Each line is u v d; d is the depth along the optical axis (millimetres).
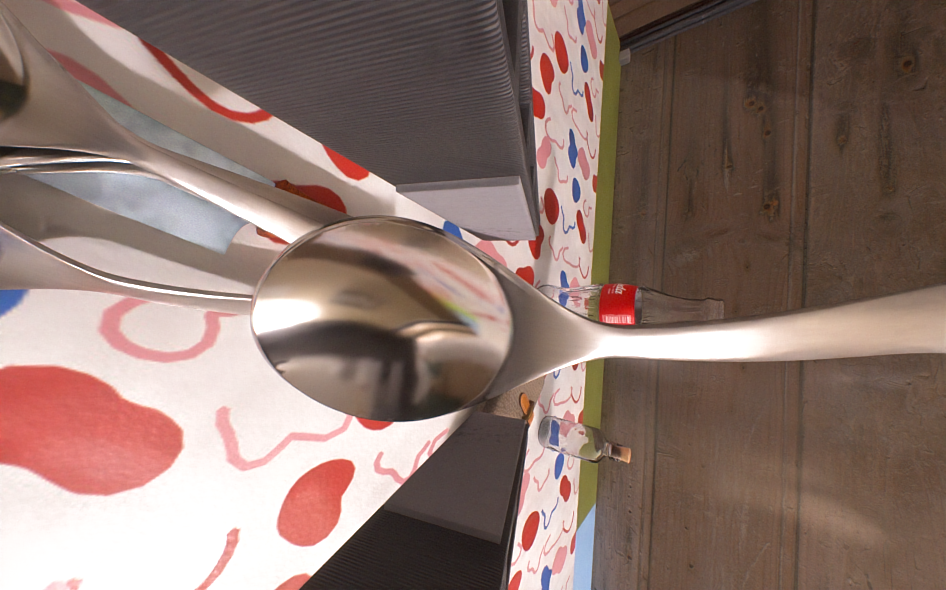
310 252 58
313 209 133
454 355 72
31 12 95
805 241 476
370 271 66
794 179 488
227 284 135
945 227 400
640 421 591
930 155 412
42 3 96
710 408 530
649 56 630
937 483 390
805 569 451
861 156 448
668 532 552
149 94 115
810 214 475
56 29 98
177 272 123
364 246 60
